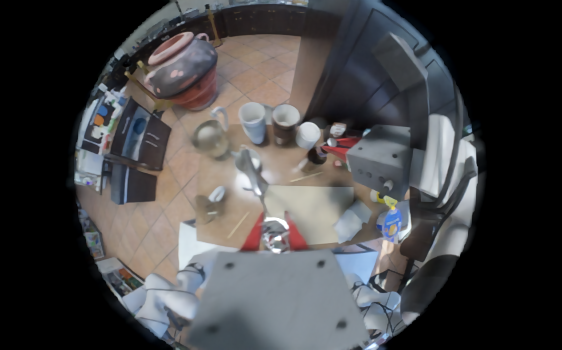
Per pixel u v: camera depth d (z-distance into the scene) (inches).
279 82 61.63
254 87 60.56
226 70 62.97
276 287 2.63
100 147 18.13
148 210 48.13
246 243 5.27
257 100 59.09
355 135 20.01
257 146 19.85
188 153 53.78
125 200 28.87
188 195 50.76
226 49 67.85
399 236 32.60
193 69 30.37
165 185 50.88
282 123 16.97
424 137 2.92
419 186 2.34
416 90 2.17
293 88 30.97
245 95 59.58
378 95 11.33
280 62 65.02
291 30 67.16
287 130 14.66
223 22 54.15
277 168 19.41
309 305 2.02
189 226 23.88
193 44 26.03
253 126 14.04
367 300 13.30
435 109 7.89
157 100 57.87
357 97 12.89
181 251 22.68
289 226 6.62
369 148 5.76
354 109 15.43
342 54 7.58
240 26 61.27
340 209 18.54
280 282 2.79
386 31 3.28
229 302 2.06
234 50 67.38
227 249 23.53
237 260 3.52
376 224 18.34
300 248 4.93
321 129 20.71
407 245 42.11
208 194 18.44
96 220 38.99
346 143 9.55
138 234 44.94
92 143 13.36
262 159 19.55
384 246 49.12
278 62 64.97
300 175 19.36
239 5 38.88
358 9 2.57
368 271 23.01
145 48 43.36
